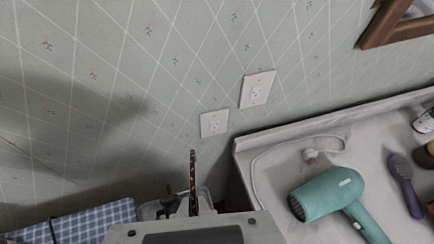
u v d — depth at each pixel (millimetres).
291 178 730
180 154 744
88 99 445
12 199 662
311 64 564
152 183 868
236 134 747
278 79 573
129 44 376
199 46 420
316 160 763
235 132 734
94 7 318
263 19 415
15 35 319
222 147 795
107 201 879
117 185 792
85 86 418
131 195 902
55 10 308
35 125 460
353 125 833
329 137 806
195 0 350
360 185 636
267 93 597
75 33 339
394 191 726
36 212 774
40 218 822
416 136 823
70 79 398
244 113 656
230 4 372
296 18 436
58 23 322
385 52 620
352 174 644
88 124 502
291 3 406
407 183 719
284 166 748
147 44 386
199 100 546
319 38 499
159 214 658
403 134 825
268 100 638
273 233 190
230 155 874
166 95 499
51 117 455
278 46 480
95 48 365
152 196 982
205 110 587
